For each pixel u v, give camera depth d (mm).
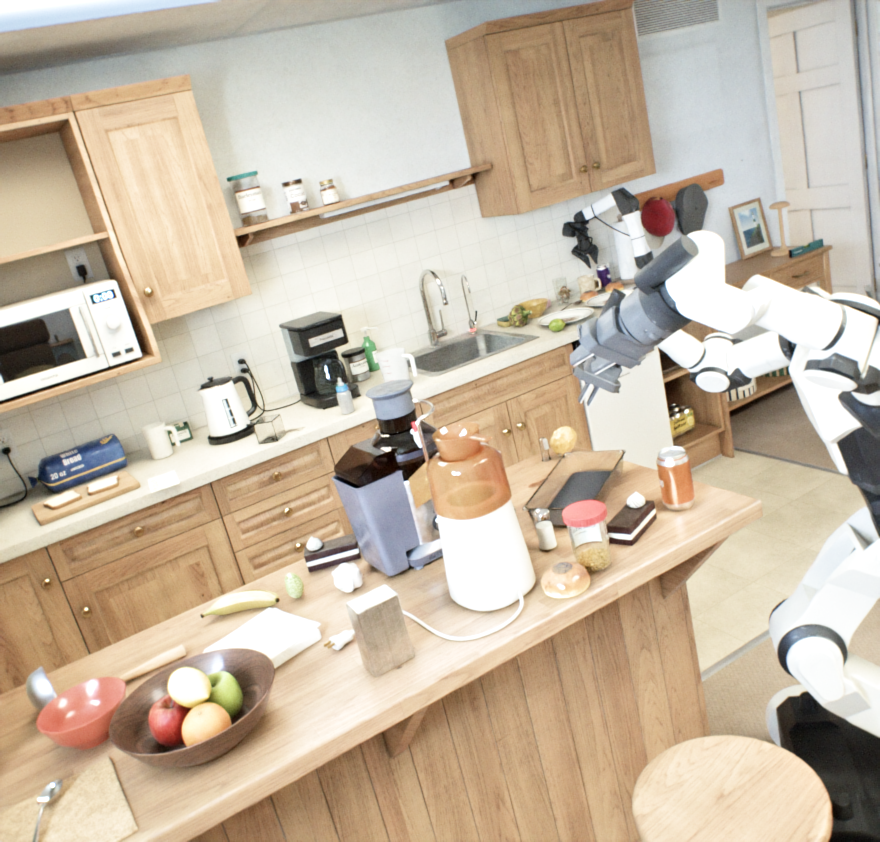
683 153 4509
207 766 1325
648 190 4411
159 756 1258
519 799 1857
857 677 1875
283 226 3503
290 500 3108
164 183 2959
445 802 1758
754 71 4662
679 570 1886
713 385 2077
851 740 2099
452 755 1747
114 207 2892
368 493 1703
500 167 3695
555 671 1849
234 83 3338
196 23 2899
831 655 1816
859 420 1511
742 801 1382
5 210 3018
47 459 3055
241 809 1266
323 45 3485
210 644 1690
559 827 1929
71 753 1445
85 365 2853
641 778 1475
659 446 3947
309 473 3125
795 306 1204
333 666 1511
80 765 1406
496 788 1819
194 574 2975
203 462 3007
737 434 4481
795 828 1308
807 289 1661
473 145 3813
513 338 3721
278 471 3067
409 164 3754
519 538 1568
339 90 3547
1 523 2881
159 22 2748
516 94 3588
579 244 4143
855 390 1294
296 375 3424
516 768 1838
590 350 1326
